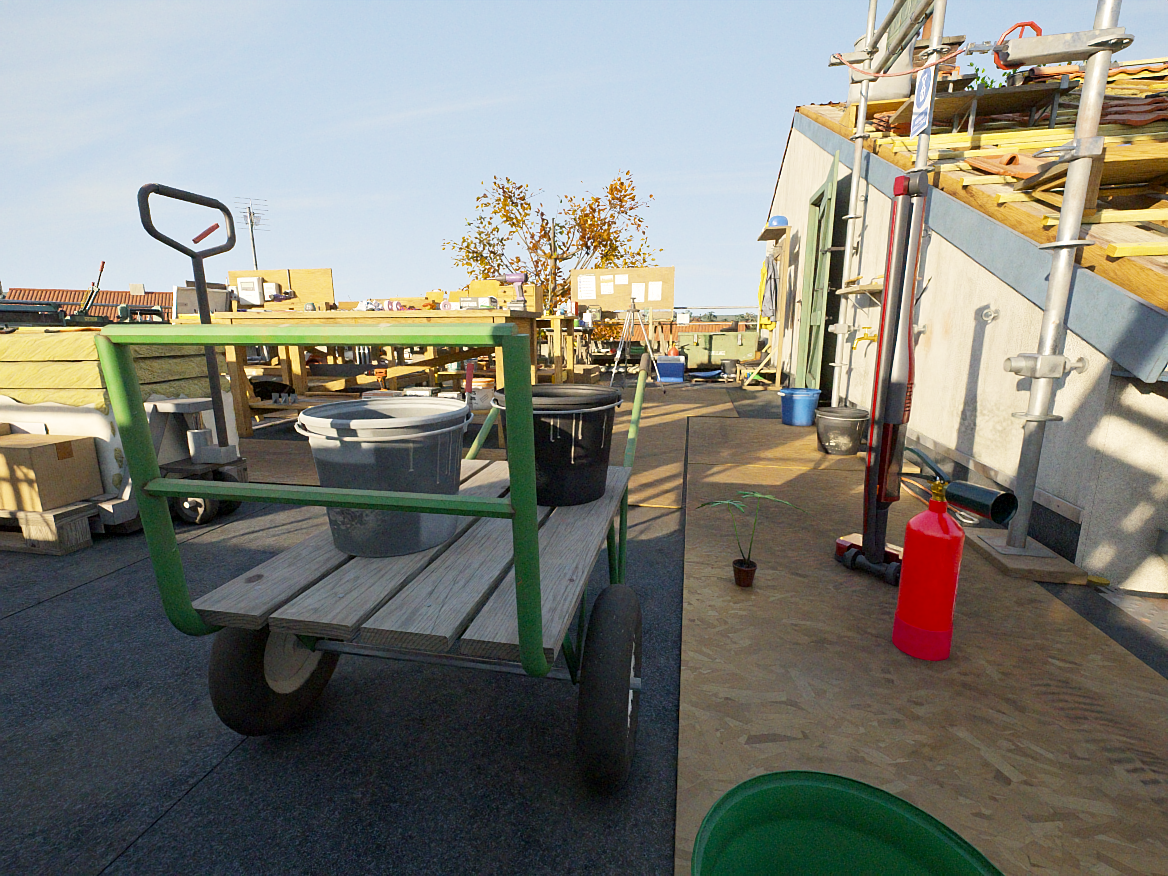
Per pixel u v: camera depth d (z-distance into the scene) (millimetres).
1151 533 1635
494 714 1076
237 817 858
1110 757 959
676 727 1039
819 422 3200
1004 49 1483
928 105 2506
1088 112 1504
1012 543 1757
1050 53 1487
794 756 957
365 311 3431
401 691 1146
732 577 1632
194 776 935
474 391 3521
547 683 1167
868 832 595
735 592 1540
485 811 863
